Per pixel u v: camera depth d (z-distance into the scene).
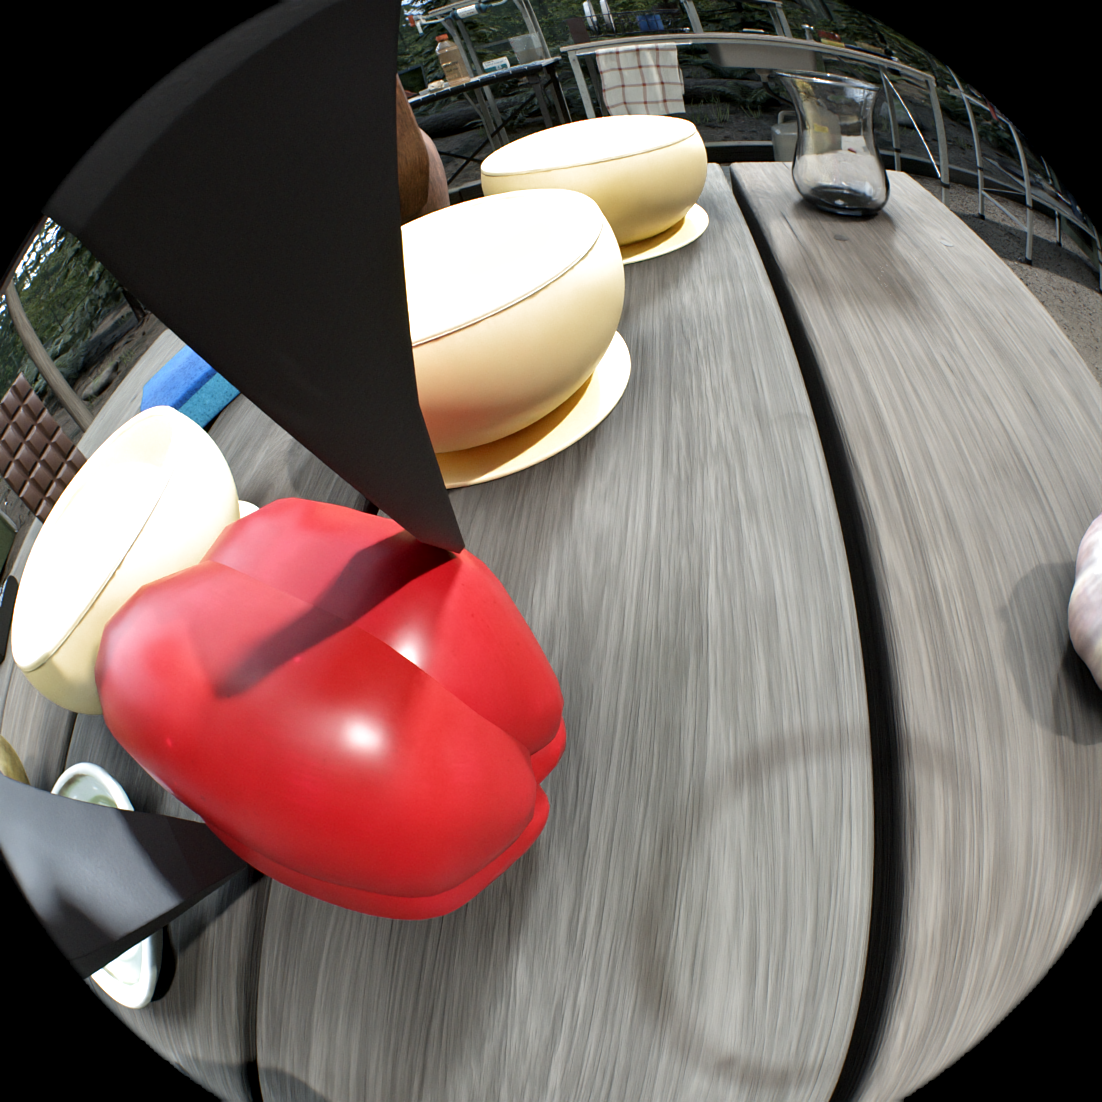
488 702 0.080
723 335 0.191
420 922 0.105
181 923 0.111
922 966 0.071
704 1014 0.080
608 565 0.146
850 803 0.097
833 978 0.077
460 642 0.078
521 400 0.150
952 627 0.111
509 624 0.087
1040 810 0.078
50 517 0.159
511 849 0.088
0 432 0.222
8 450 0.236
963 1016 0.056
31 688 0.197
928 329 0.169
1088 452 0.120
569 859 0.107
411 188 0.219
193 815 0.132
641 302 0.216
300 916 0.110
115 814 0.071
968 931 0.071
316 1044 0.087
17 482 0.250
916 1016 0.063
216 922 0.111
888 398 0.155
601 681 0.129
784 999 0.078
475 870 0.076
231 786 0.062
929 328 0.169
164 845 0.075
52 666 0.108
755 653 0.122
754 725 0.113
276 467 0.218
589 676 0.130
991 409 0.141
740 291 0.206
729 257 0.225
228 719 0.063
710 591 0.134
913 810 0.092
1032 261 1.358
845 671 0.114
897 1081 0.050
